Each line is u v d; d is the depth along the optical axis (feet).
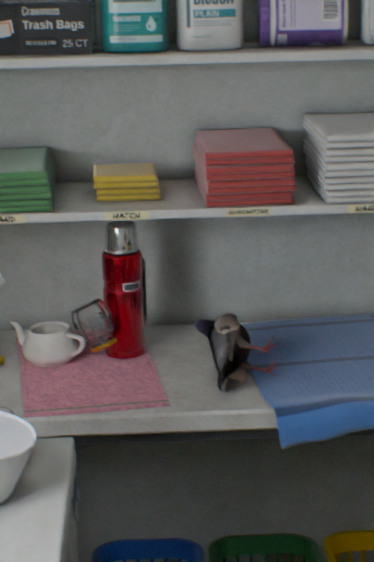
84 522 10.747
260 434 8.528
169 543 10.262
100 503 10.701
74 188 9.626
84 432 8.296
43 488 6.686
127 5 8.811
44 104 9.692
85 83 9.660
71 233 10.000
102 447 10.551
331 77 9.731
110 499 10.694
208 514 10.777
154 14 8.849
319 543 10.907
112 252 9.107
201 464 10.638
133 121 9.762
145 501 10.715
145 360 9.284
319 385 8.702
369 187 8.850
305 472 10.703
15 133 9.748
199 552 10.041
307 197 9.125
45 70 9.617
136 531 10.794
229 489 10.717
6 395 8.676
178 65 9.651
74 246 10.033
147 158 9.852
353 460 10.690
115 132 9.781
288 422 8.240
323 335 9.767
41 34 8.903
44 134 9.760
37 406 8.427
